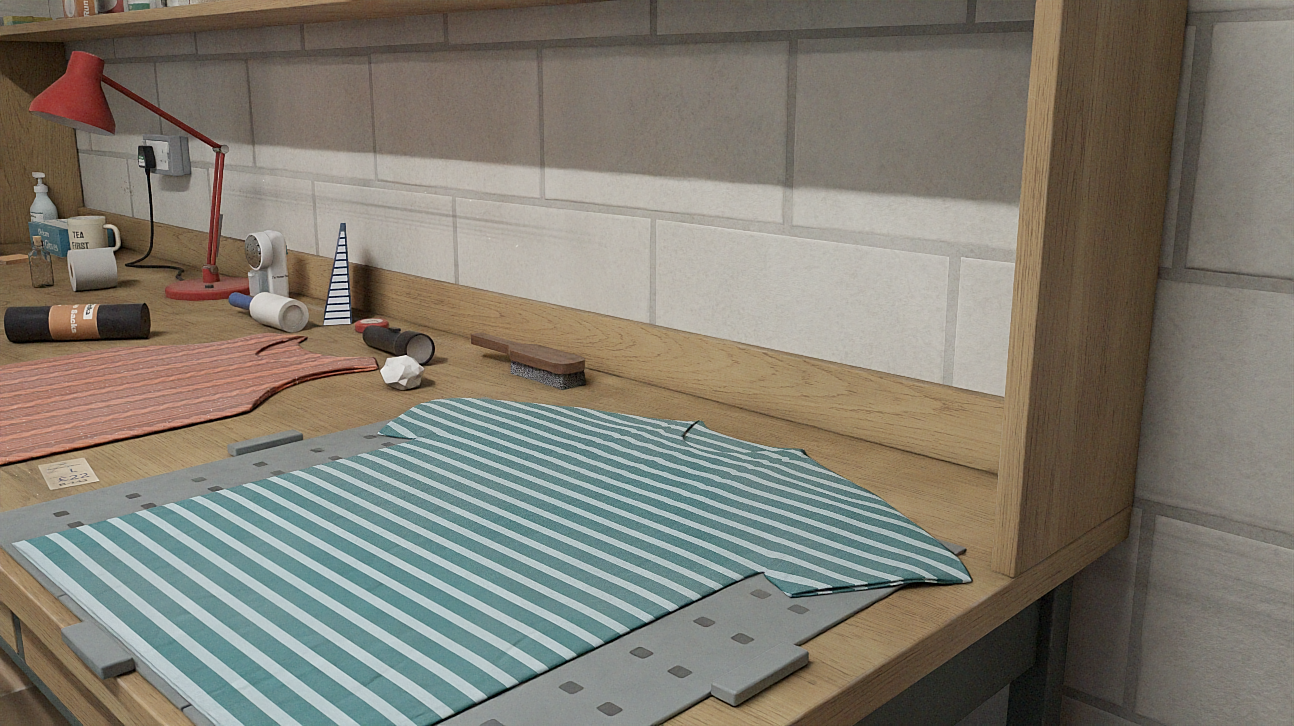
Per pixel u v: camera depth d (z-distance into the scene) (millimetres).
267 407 1405
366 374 1565
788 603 865
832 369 1288
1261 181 957
